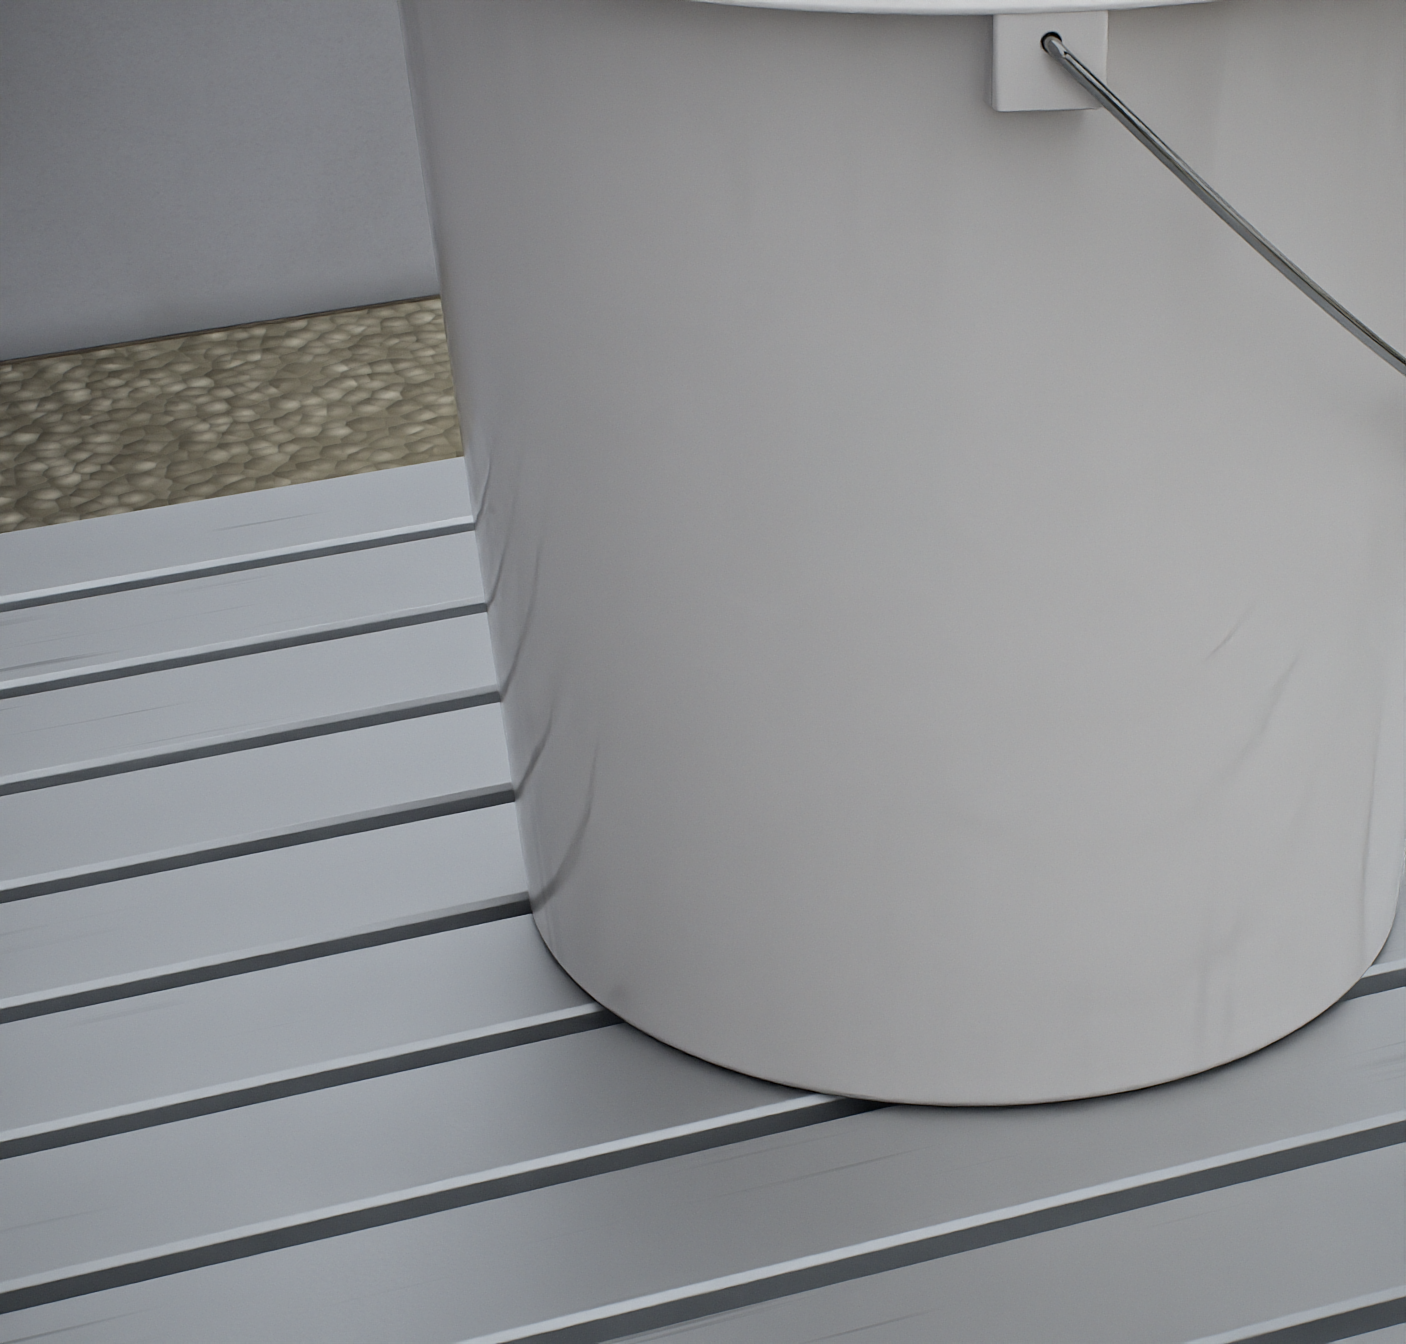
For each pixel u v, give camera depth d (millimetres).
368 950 861
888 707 741
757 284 700
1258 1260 741
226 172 3650
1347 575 755
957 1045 784
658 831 785
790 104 677
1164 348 701
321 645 1012
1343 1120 787
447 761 947
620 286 717
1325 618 756
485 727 964
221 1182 776
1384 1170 769
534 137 716
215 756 953
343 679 992
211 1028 832
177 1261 757
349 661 1002
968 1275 739
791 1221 758
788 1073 799
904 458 710
